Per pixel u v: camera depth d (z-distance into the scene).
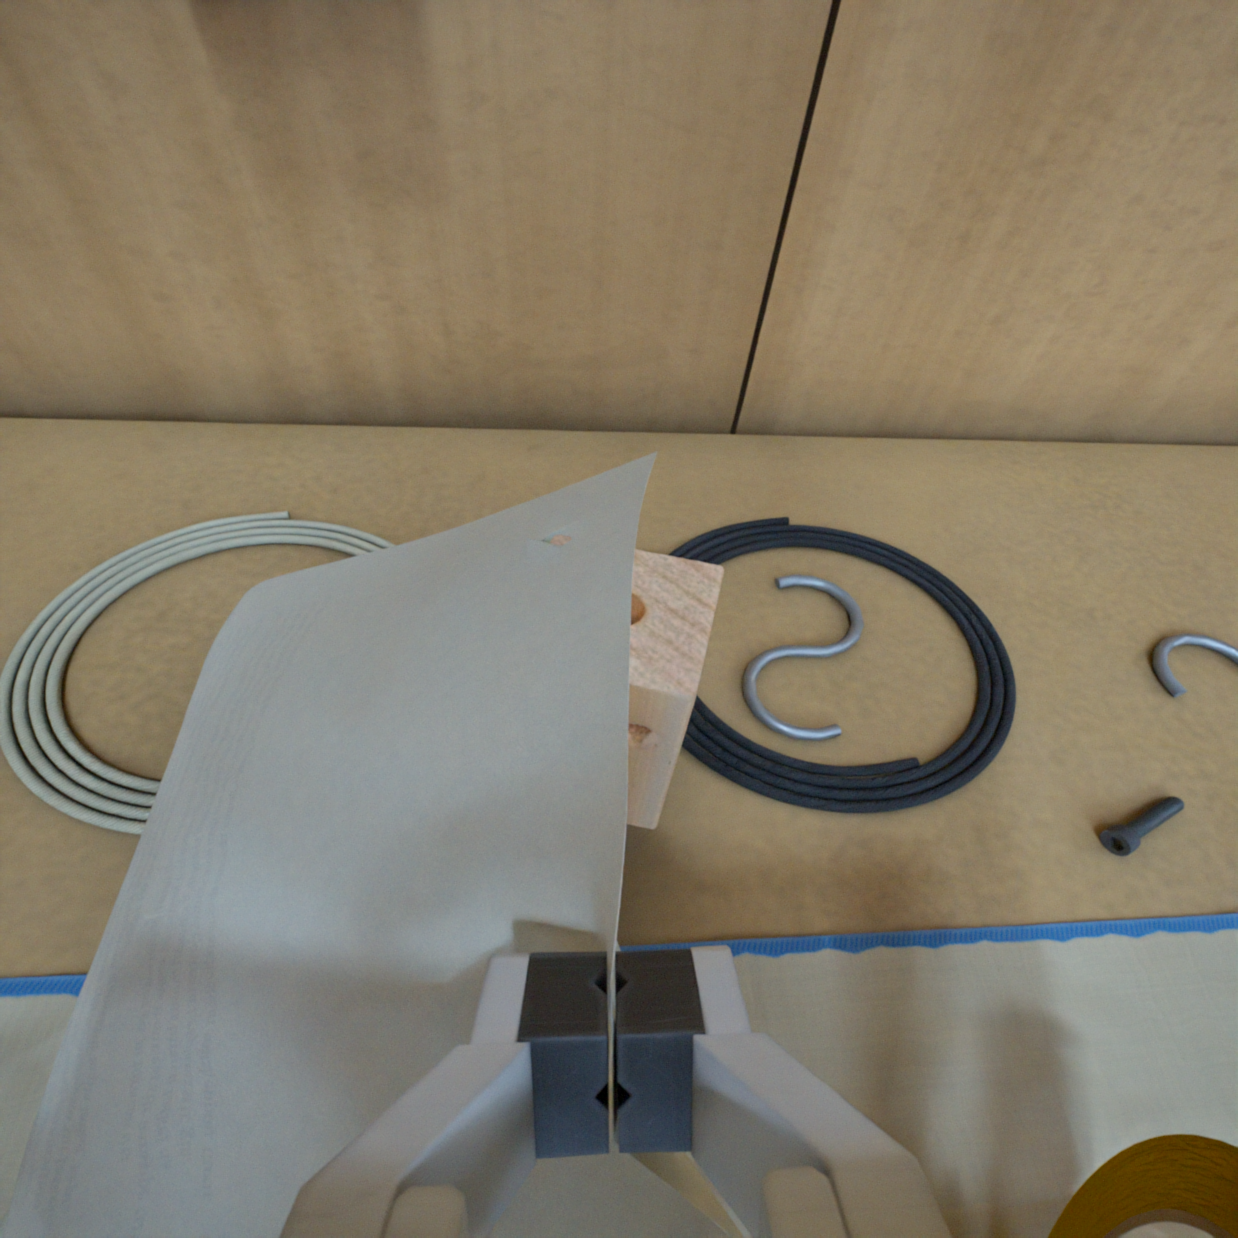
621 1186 0.109
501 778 0.120
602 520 0.171
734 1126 0.077
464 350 0.348
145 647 0.271
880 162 0.291
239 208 0.290
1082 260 0.330
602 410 0.381
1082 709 0.287
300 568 0.301
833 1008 0.212
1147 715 0.288
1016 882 0.241
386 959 0.126
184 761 0.187
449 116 0.269
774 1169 0.065
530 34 0.250
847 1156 0.066
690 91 0.267
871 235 0.315
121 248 0.300
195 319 0.327
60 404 0.358
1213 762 0.276
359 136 0.272
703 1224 0.102
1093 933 0.232
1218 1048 0.213
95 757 0.241
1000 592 0.323
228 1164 0.125
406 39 0.249
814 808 0.249
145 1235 0.123
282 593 0.232
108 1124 0.135
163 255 0.303
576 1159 0.112
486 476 0.344
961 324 0.353
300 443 0.349
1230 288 0.346
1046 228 0.317
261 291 0.318
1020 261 0.328
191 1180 0.125
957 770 0.262
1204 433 0.421
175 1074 0.135
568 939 0.111
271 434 0.351
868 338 0.356
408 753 0.138
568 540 0.174
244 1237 0.120
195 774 0.178
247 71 0.254
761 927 0.226
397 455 0.349
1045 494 0.369
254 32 0.245
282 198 0.288
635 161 0.285
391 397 0.366
